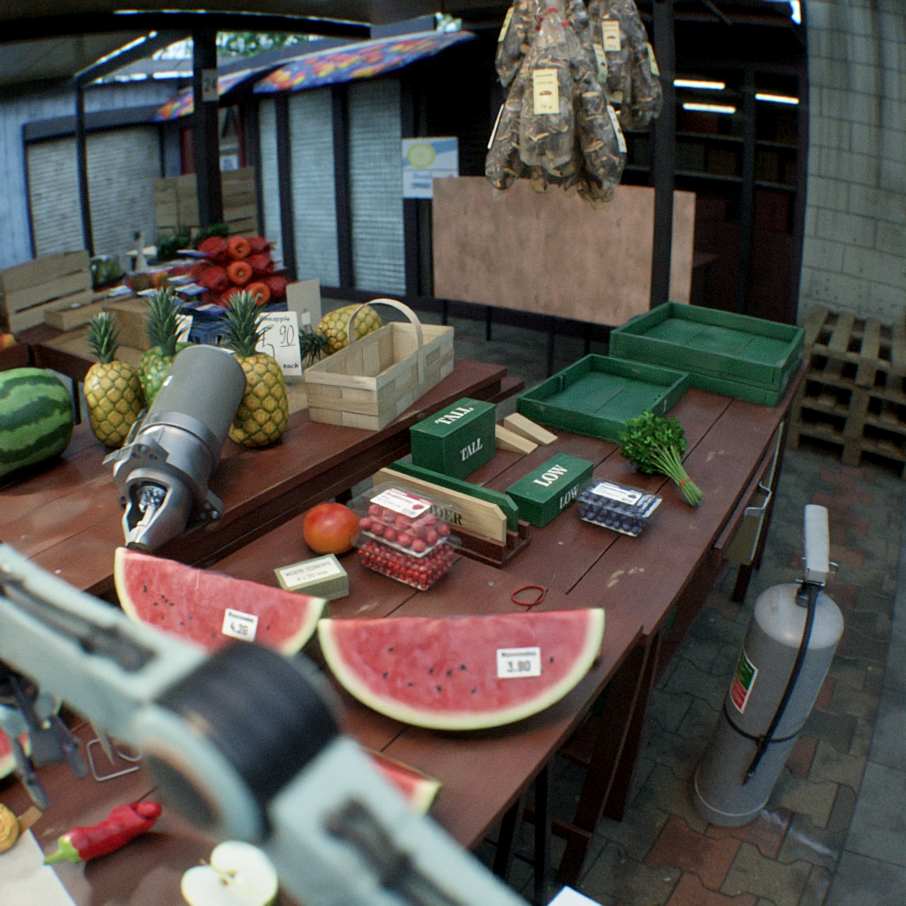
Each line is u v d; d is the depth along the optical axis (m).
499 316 5.311
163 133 6.643
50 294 2.246
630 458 1.345
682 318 2.132
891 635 1.906
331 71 4.792
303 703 0.225
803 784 1.436
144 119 6.191
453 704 0.661
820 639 1.100
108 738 0.606
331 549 0.959
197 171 3.067
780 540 2.483
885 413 2.927
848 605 2.078
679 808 1.432
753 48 3.349
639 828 1.392
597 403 1.590
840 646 1.897
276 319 1.382
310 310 1.713
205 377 0.973
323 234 6.205
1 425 0.975
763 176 5.001
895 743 1.492
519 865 1.323
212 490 1.038
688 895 1.201
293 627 0.708
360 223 5.898
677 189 5.814
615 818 1.414
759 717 1.205
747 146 3.674
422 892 0.206
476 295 4.163
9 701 0.386
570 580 0.986
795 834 1.299
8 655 0.297
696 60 3.609
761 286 4.402
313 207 6.147
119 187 6.408
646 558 1.030
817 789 1.412
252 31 2.970
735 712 1.260
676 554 1.036
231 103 6.154
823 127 3.319
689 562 1.014
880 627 1.951
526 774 0.624
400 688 0.663
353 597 0.893
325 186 5.840
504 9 3.467
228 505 0.995
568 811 1.458
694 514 1.143
